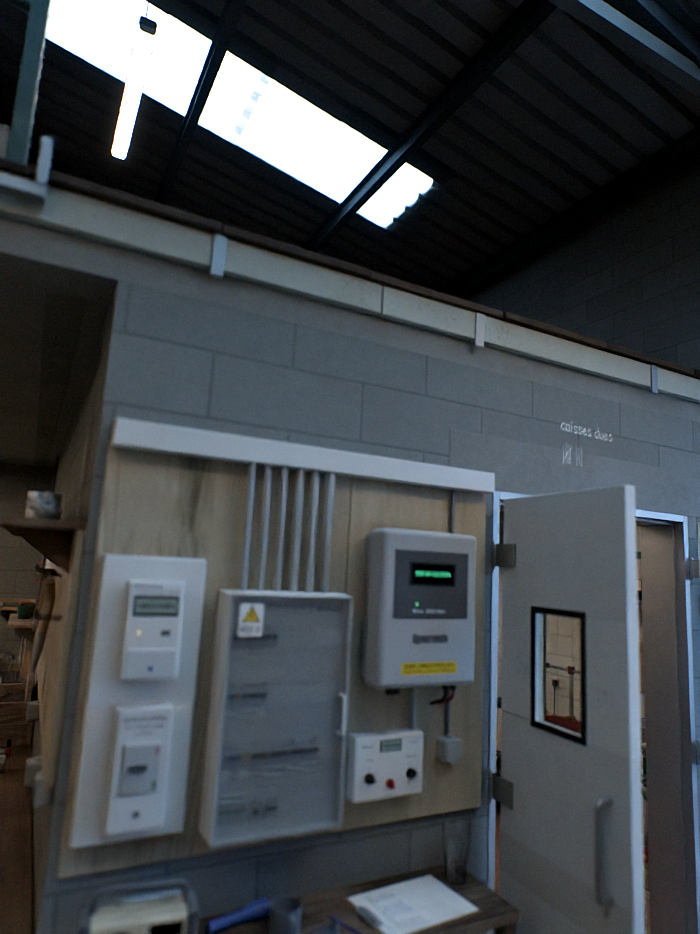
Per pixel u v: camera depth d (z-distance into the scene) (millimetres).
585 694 1729
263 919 1584
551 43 3766
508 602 2076
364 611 1871
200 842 1583
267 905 1584
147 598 1502
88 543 1559
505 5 3608
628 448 2590
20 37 4571
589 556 1777
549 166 4650
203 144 5241
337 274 1975
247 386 1813
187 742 1555
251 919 1559
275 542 1778
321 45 4077
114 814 1405
